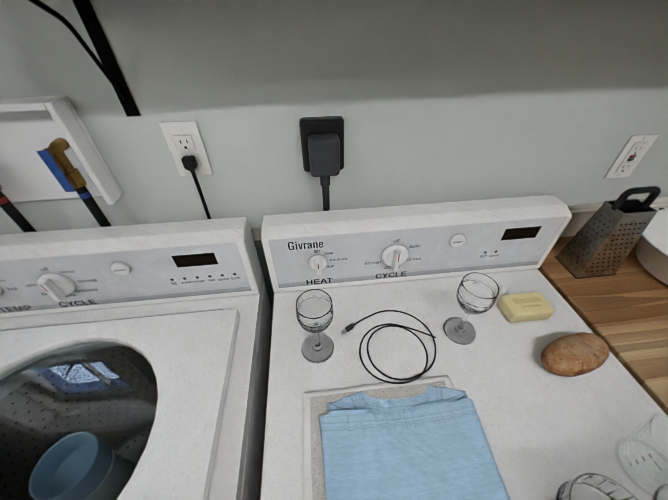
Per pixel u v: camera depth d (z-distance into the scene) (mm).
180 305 675
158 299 668
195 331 590
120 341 583
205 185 655
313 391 525
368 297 686
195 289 659
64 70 489
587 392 518
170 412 476
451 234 633
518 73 571
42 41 462
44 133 538
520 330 614
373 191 713
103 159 588
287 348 589
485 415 492
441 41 521
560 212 641
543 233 663
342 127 574
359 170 672
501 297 645
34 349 566
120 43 474
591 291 710
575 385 528
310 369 556
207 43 486
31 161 568
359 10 479
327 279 686
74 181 562
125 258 579
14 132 532
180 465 422
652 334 620
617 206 640
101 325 603
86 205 604
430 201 753
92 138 564
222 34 480
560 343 535
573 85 598
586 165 733
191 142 582
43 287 568
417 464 433
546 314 614
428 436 461
